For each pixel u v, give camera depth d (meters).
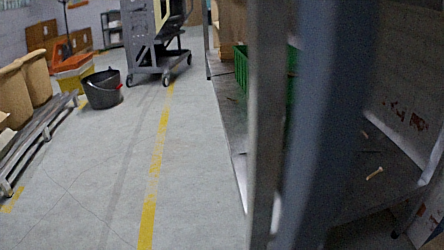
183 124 1.393
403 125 0.665
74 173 1.001
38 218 0.722
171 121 1.432
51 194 0.859
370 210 0.456
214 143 1.208
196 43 3.727
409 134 0.630
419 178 0.495
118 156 1.129
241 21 1.946
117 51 3.812
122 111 1.597
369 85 0.132
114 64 2.925
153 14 1.739
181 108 1.586
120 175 1.001
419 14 0.494
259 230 0.410
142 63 2.221
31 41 3.238
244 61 0.972
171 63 2.002
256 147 0.321
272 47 0.260
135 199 0.873
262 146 0.321
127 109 1.621
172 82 2.065
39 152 1.155
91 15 3.988
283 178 0.574
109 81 1.567
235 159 0.653
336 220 0.446
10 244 0.564
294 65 0.856
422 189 0.477
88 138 1.290
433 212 0.490
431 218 0.491
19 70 1.117
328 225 0.195
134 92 1.913
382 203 0.455
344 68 0.125
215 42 2.774
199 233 0.735
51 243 0.629
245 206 0.502
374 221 0.688
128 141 1.251
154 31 1.806
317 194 0.170
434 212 0.487
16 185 0.878
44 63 1.467
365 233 0.653
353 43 0.118
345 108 0.137
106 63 3.047
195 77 2.151
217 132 1.299
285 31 0.253
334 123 0.141
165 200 0.872
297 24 1.480
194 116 1.476
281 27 0.250
